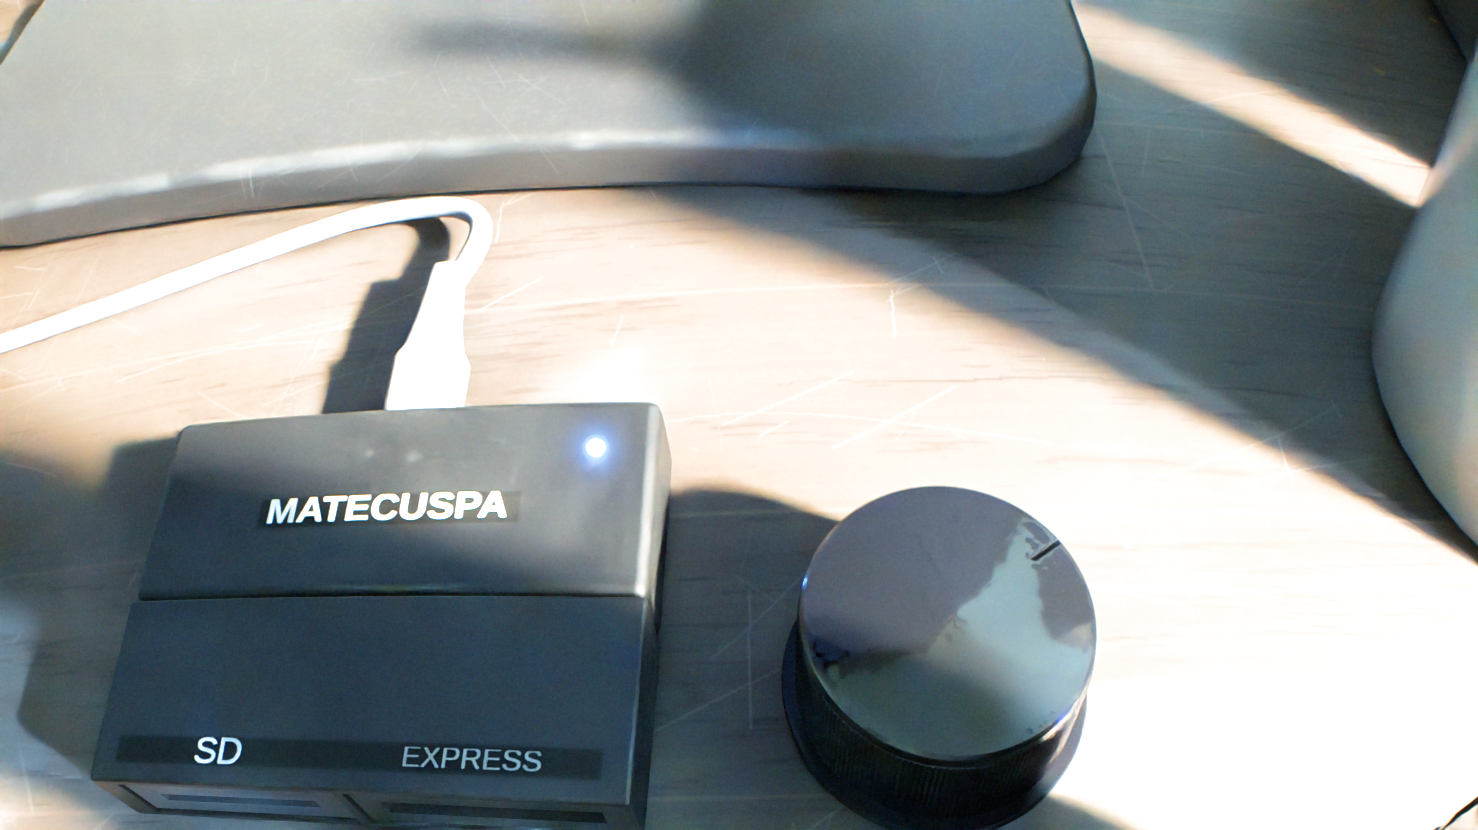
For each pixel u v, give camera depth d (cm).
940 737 14.5
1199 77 19.1
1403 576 15.5
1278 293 17.4
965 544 15.1
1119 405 17.5
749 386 19.2
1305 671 15.6
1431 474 15.3
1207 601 16.3
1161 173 18.6
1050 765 15.8
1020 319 18.4
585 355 20.1
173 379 22.2
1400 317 14.9
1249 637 16.0
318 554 18.2
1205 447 16.9
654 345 19.8
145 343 22.7
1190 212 18.2
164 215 23.0
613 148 19.8
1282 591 16.0
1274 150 18.2
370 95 21.3
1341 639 15.6
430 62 21.3
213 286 22.7
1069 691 14.2
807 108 18.8
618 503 17.2
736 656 17.9
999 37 18.4
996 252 18.9
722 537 18.5
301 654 17.7
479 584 17.4
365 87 21.4
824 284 19.4
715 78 19.5
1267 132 18.3
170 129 22.5
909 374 18.6
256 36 22.9
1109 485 17.2
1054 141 17.8
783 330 19.3
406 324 21.2
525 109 20.2
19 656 21.1
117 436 22.1
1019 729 14.2
